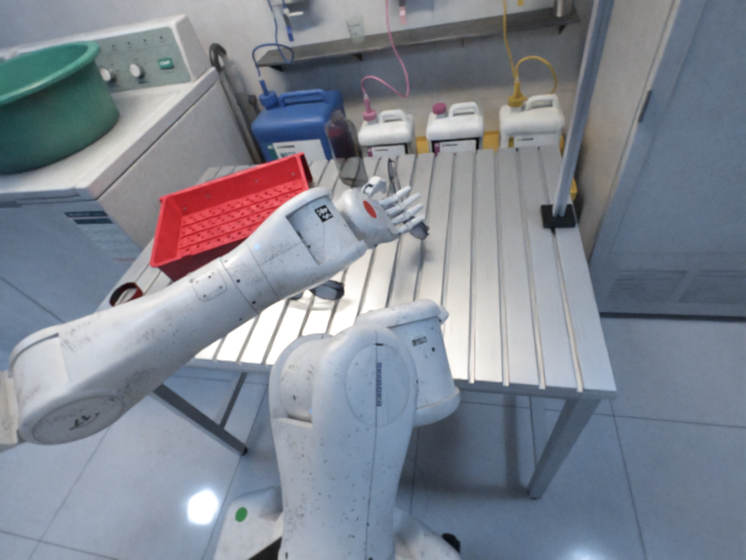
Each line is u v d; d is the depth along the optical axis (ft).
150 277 2.897
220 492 4.170
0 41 5.443
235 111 5.140
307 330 2.292
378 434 0.804
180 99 3.790
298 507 0.795
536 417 3.417
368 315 1.027
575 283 2.168
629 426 3.872
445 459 3.979
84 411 1.192
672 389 4.030
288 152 4.497
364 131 4.309
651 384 4.101
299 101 4.497
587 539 3.345
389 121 4.345
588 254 4.078
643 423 3.867
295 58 4.468
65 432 1.206
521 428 4.045
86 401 1.167
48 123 3.058
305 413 0.877
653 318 4.596
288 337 2.283
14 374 1.198
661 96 2.714
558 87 4.636
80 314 4.605
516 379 1.862
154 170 3.488
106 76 4.097
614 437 3.831
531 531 3.453
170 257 2.776
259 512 2.827
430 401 0.979
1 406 1.171
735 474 3.458
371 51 4.252
